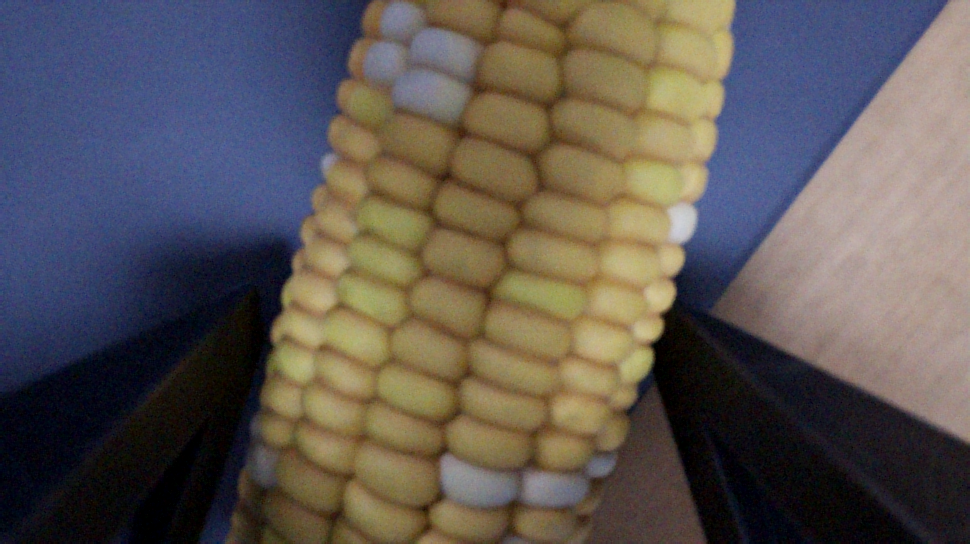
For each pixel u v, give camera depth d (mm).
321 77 116
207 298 119
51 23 113
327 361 80
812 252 126
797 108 121
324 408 80
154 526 74
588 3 74
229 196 118
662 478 129
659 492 130
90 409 63
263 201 118
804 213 125
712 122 87
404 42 82
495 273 76
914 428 67
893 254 127
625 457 129
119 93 115
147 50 114
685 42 77
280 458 84
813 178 124
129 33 113
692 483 91
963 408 131
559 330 77
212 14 114
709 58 80
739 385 78
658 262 81
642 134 78
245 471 99
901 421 68
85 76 114
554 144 75
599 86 73
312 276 84
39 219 116
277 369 90
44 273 117
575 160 74
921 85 123
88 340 119
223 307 86
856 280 127
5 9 112
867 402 72
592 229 76
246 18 114
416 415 78
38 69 113
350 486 80
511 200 75
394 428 77
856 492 60
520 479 82
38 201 116
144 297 119
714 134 86
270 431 87
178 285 119
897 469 61
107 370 69
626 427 90
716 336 86
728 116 121
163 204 117
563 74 74
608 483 129
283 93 116
